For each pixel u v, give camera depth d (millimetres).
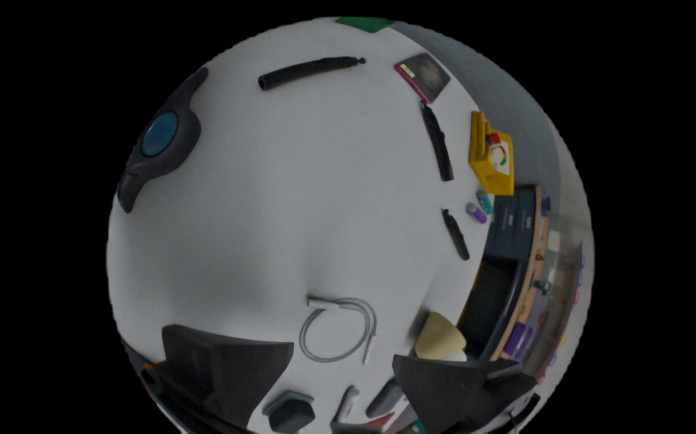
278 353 81
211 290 101
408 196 168
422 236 193
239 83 68
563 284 745
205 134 73
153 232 69
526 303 1082
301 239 127
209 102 63
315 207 126
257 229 110
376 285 174
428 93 141
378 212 155
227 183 92
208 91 57
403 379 87
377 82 119
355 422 243
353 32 78
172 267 82
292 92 92
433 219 196
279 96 89
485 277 1560
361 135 128
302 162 113
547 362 555
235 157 90
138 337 60
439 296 246
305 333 145
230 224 100
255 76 71
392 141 144
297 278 132
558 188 585
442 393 55
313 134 111
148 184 57
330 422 206
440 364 63
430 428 50
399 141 148
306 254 132
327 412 194
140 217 59
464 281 284
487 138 193
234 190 96
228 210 97
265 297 123
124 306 50
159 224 71
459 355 208
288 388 152
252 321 121
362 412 240
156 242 72
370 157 138
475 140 204
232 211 99
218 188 90
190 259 89
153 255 72
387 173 150
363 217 148
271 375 73
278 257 121
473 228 260
